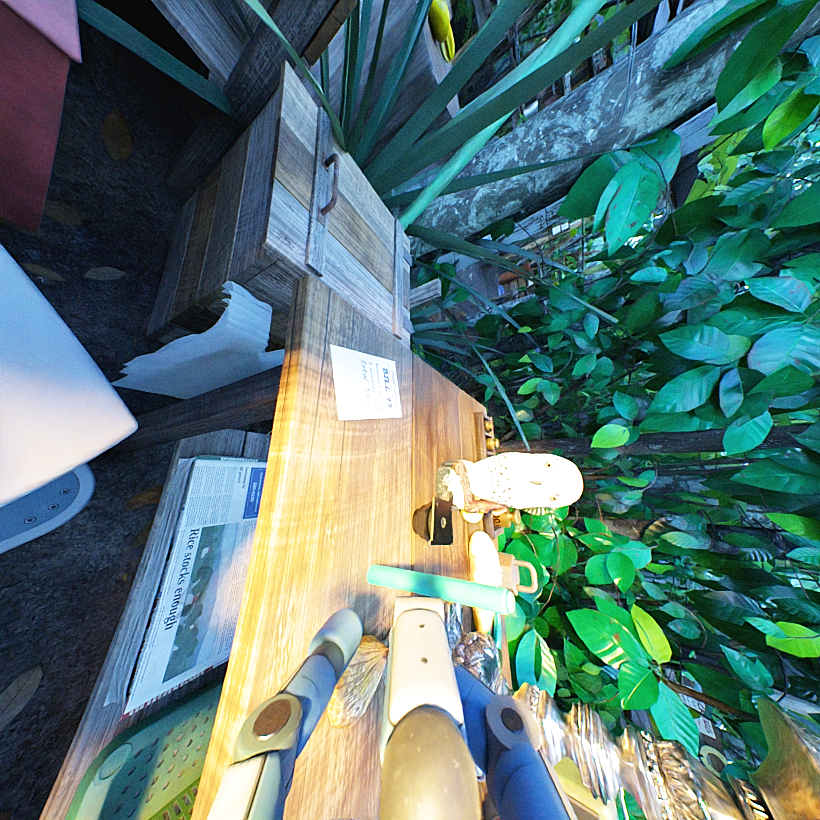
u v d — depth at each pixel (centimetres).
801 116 85.4
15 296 21.8
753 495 105.7
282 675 17.7
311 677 13.2
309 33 60.1
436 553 35.3
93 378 23.8
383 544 27.0
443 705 7.5
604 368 104.1
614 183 88.1
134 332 73.8
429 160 82.1
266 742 10.7
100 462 65.9
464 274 342.7
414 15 94.3
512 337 157.3
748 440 80.7
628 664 79.2
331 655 14.6
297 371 21.7
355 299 60.4
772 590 92.1
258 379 36.8
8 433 20.6
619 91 84.0
